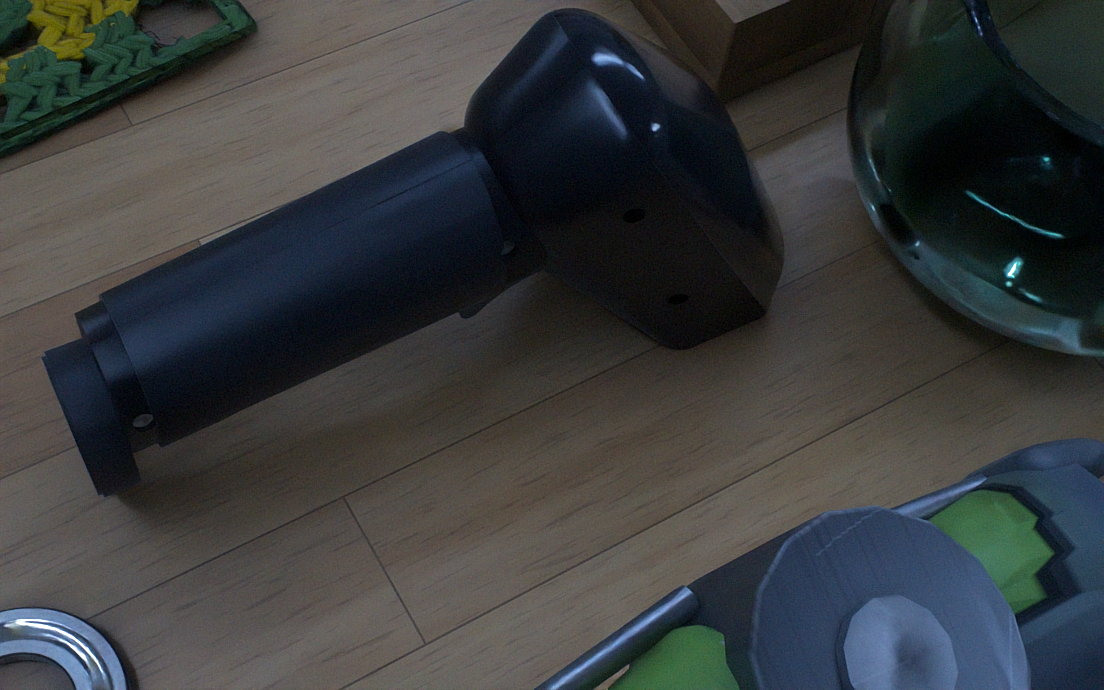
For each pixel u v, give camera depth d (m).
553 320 0.389
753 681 0.082
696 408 0.379
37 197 0.395
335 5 0.437
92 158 0.403
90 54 0.414
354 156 0.410
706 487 0.368
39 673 0.332
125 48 0.416
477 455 0.367
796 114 0.430
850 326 0.395
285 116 0.415
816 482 0.371
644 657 0.090
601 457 0.370
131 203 0.396
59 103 0.405
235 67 0.422
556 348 0.384
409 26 0.435
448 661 0.341
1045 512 0.096
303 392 0.372
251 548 0.351
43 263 0.385
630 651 0.089
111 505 0.353
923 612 0.087
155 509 0.354
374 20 0.435
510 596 0.350
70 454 0.359
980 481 0.102
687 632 0.088
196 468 0.360
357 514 0.357
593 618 0.348
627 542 0.359
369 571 0.350
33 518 0.350
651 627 0.090
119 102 0.413
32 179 0.398
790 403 0.382
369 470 0.363
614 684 0.089
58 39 0.416
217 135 0.410
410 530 0.356
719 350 0.388
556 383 0.379
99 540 0.349
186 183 0.401
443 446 0.368
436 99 0.422
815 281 0.401
